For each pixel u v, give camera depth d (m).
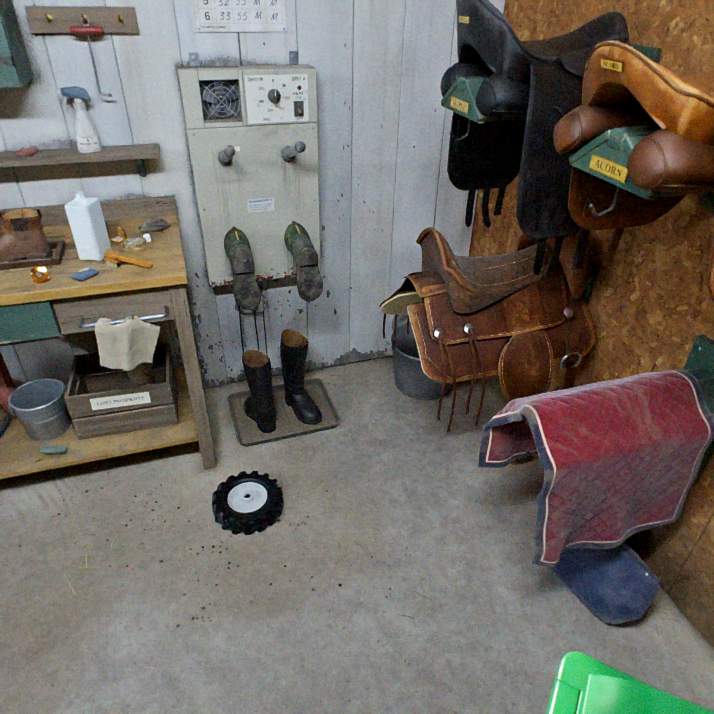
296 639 1.657
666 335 1.624
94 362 2.230
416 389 2.547
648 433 1.349
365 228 2.427
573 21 1.778
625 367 1.802
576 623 1.714
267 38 1.918
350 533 1.973
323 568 1.855
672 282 1.574
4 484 2.131
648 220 1.375
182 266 1.759
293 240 2.067
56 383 2.120
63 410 2.085
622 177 0.984
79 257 1.775
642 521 1.550
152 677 1.561
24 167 1.906
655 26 1.495
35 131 1.859
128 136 1.951
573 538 1.493
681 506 1.546
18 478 2.157
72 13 1.703
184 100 1.850
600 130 1.038
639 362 1.741
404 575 1.839
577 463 1.289
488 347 1.750
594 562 1.688
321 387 2.646
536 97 1.345
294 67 1.918
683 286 1.541
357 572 1.845
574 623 1.714
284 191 2.120
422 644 1.651
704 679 1.585
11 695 1.517
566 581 1.786
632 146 0.953
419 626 1.697
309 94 1.959
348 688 1.546
